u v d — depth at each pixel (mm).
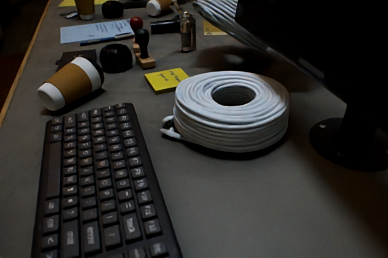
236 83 486
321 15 328
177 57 711
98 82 555
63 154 409
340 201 354
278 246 308
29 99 563
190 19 697
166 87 572
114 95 569
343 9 298
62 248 287
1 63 3118
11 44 3575
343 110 514
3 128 487
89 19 973
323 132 452
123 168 374
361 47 280
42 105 544
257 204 353
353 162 400
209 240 316
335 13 308
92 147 416
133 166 374
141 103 544
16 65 3068
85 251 282
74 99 527
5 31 3987
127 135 423
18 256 303
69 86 510
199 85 473
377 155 408
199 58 704
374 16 265
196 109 408
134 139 415
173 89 576
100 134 430
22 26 4150
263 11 438
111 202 328
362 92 283
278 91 450
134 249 281
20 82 621
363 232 319
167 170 402
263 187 375
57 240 294
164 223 309
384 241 310
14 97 570
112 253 286
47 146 425
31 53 750
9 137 467
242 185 378
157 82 589
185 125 426
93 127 444
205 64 676
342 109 517
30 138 464
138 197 331
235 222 333
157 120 499
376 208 345
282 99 436
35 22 4290
